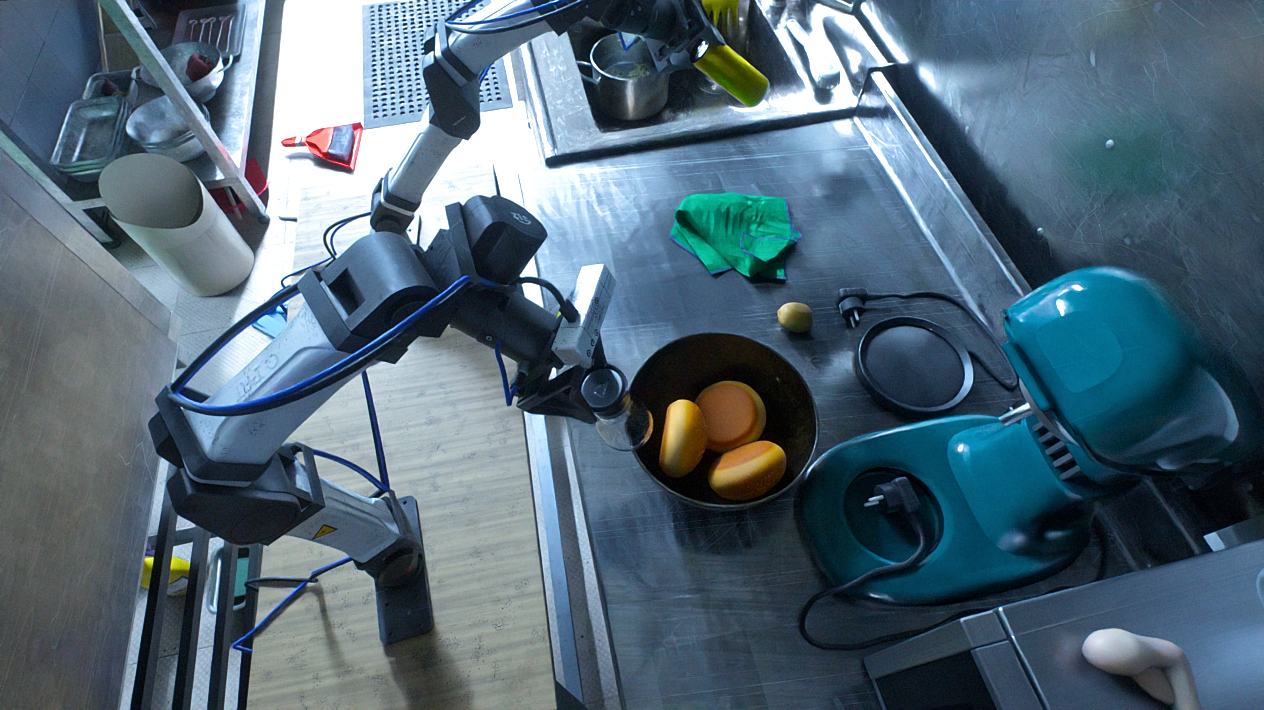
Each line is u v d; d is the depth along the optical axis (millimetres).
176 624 1601
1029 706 500
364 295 488
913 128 1129
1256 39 636
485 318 562
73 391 781
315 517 655
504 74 2729
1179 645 520
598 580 829
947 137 1116
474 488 985
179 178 1938
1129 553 834
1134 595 540
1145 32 742
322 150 2415
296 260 1224
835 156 1232
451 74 897
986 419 886
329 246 1241
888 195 1177
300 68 2768
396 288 482
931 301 1052
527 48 1392
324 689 844
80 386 794
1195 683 506
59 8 2282
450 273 527
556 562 1536
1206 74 687
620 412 675
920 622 797
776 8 1497
